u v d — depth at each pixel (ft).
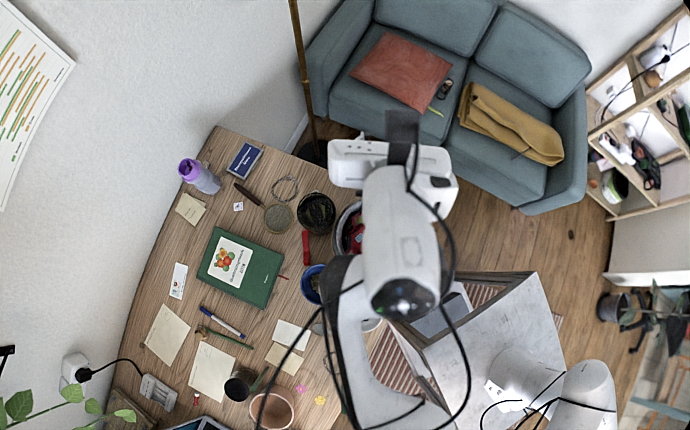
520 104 3.715
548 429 0.956
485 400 1.951
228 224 2.302
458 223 4.779
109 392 1.960
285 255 2.252
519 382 1.608
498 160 3.529
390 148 1.067
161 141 1.872
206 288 2.196
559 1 2.443
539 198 3.685
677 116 1.928
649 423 3.109
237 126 2.918
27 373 0.912
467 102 3.613
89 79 1.002
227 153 2.427
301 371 2.067
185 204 2.320
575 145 3.043
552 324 2.069
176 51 1.543
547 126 3.424
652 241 3.195
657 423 3.304
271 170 2.390
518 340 2.055
